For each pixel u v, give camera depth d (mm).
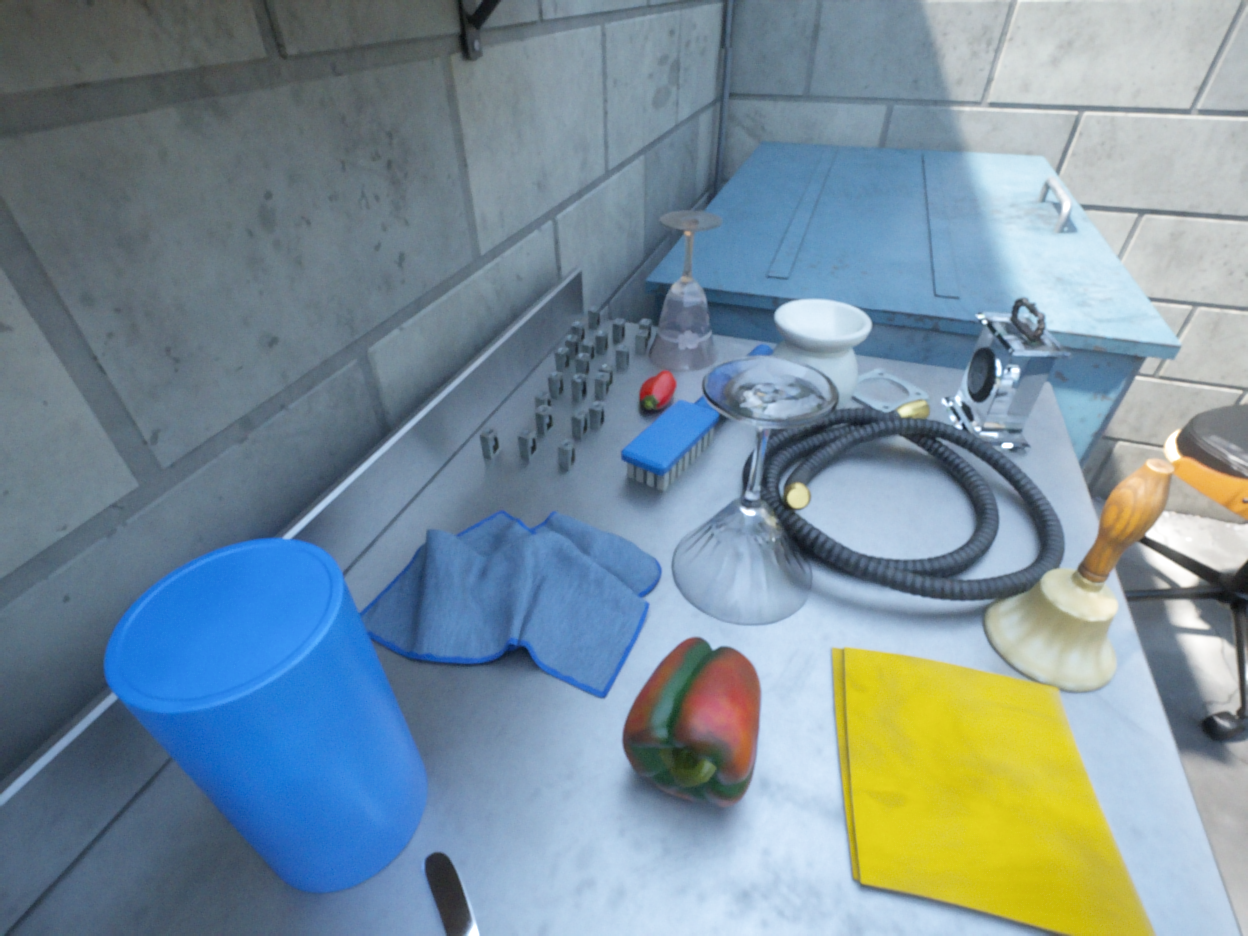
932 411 684
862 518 552
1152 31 1277
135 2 327
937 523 546
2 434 312
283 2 405
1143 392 1678
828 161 1401
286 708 244
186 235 378
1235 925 315
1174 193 1414
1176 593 1424
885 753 380
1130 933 307
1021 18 1331
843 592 487
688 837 350
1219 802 1201
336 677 261
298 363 478
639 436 593
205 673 236
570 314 843
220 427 426
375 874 338
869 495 576
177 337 385
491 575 484
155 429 384
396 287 567
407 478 566
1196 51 1272
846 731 395
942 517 552
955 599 457
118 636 249
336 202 482
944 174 1309
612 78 922
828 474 601
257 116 406
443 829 356
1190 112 1330
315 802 281
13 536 325
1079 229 1022
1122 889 322
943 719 395
